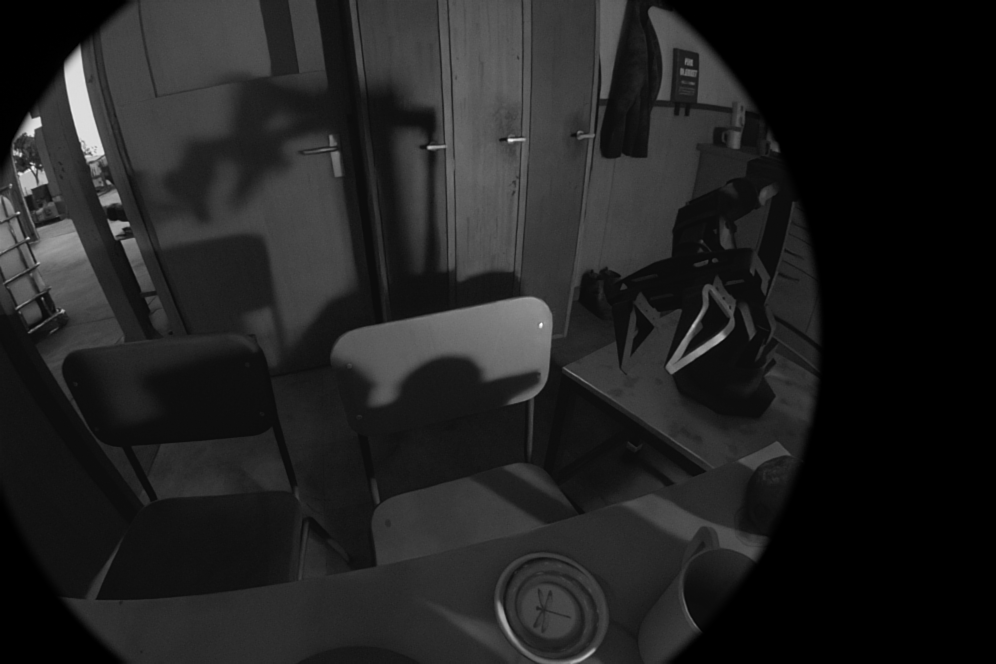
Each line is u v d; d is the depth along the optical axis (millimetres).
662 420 641
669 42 1597
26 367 712
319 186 1496
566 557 318
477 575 337
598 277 2161
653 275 2307
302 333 1806
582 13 1138
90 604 318
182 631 305
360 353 593
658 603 250
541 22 1142
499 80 1224
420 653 284
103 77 1149
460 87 1218
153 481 1374
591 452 1072
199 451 1498
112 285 1994
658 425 633
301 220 1546
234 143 1346
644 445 1305
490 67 1198
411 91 1201
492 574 336
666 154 1915
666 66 1663
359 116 1315
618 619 284
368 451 693
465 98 1238
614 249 2171
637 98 1624
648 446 1298
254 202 1469
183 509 751
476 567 344
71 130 1621
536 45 1179
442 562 351
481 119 1282
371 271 1979
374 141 1263
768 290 568
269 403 655
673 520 352
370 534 707
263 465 1412
